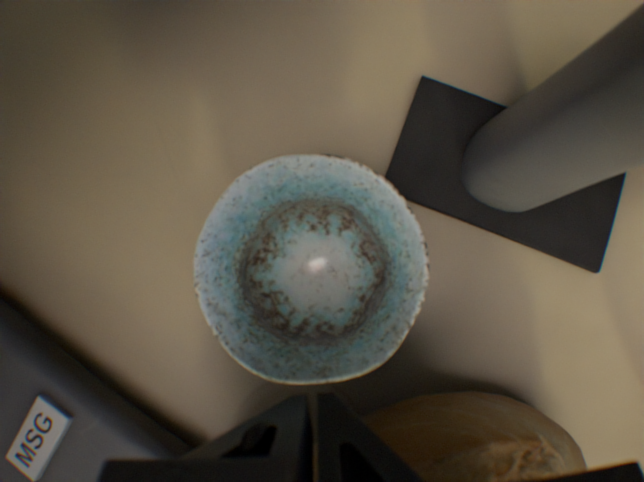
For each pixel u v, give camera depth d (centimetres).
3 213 22.6
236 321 16.2
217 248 16.2
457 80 21.9
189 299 21.6
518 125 15.3
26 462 17.9
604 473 6.6
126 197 22.2
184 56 22.7
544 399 20.3
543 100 13.7
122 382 21.4
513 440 14.5
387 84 22.0
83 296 21.9
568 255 20.5
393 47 22.2
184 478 7.4
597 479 6.6
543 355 20.5
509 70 21.8
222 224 16.2
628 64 9.4
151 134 22.5
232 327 15.9
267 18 22.7
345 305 20.1
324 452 10.6
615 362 20.3
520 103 15.8
